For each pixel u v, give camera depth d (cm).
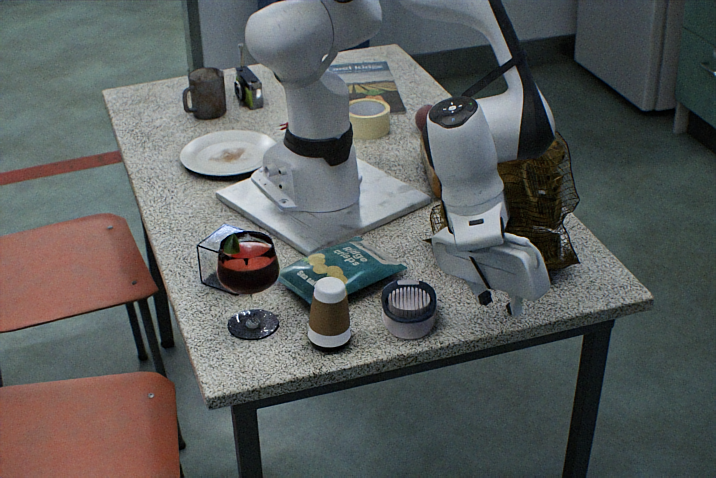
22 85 445.0
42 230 251.1
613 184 346.4
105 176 369.6
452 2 140.7
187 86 245.6
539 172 162.0
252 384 154.7
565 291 169.4
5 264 240.6
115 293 227.6
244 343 162.9
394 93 234.8
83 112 416.4
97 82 441.1
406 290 167.6
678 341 275.3
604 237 319.5
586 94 406.5
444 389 265.3
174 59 456.7
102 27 498.2
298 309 169.4
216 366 158.6
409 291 165.8
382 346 160.3
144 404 197.2
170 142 221.5
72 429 192.5
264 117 228.9
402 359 159.0
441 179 142.4
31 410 197.2
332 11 172.3
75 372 279.3
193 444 253.9
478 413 257.1
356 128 216.7
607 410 254.8
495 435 250.3
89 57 466.2
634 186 344.7
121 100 241.5
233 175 207.7
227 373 157.1
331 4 172.1
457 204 142.4
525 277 142.5
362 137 217.4
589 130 380.2
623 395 259.0
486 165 139.3
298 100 180.4
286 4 171.0
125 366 280.2
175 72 444.2
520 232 165.5
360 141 216.9
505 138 144.4
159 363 238.0
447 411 258.4
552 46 428.8
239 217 194.2
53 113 417.8
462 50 418.9
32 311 223.9
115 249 243.2
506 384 265.4
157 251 186.2
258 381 155.2
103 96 244.7
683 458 239.1
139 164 214.1
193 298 173.6
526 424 252.7
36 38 492.9
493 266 147.7
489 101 145.9
